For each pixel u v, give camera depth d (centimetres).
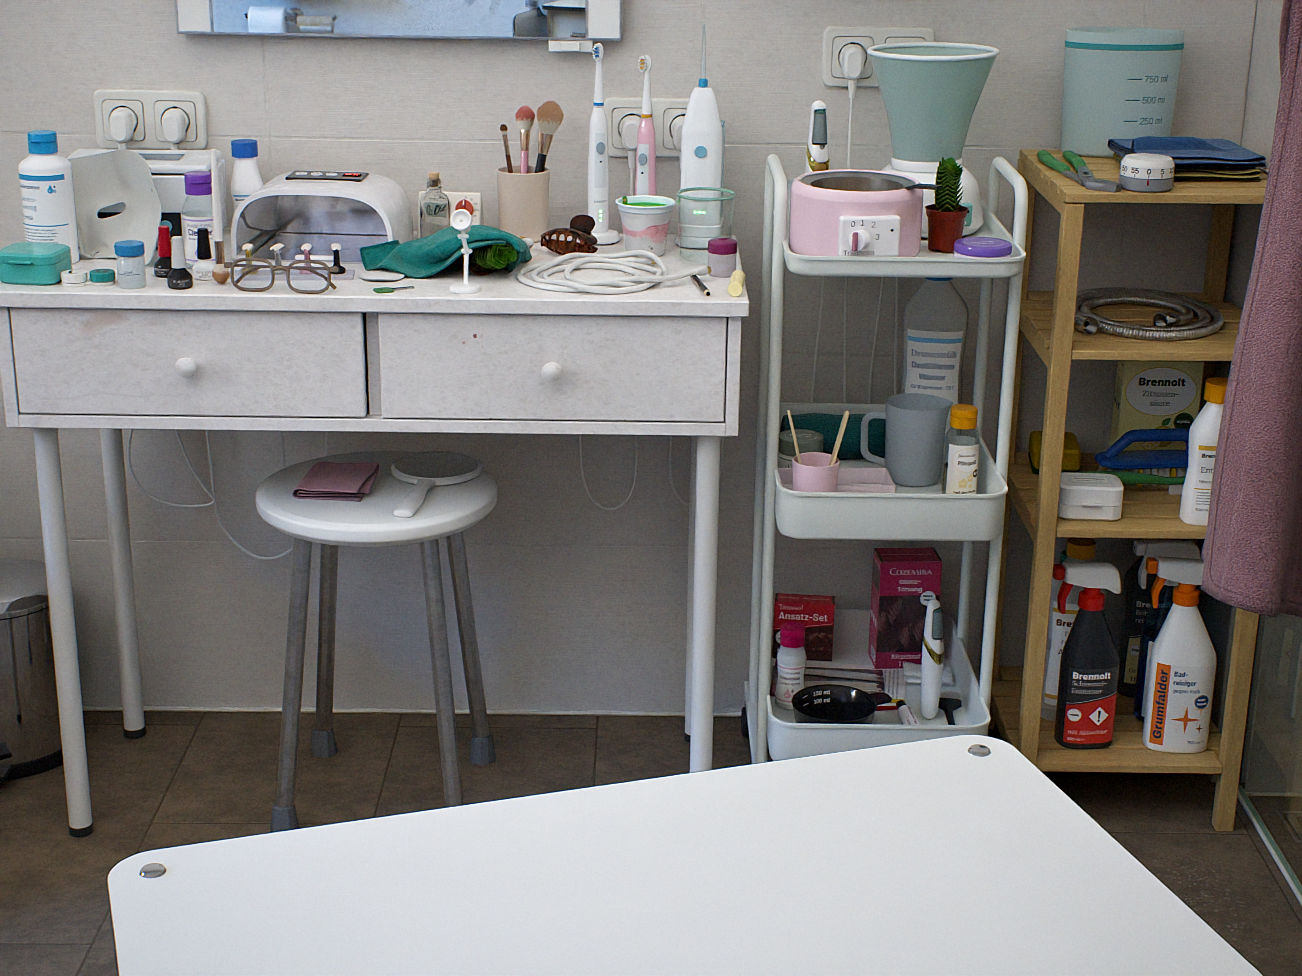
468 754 290.8
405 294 239.8
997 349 285.5
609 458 290.6
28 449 289.8
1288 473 221.3
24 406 244.0
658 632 299.8
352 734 296.5
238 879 88.5
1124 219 279.4
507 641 300.2
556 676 302.1
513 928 84.9
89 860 260.9
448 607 298.3
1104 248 280.7
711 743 263.2
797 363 286.0
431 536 252.4
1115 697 271.7
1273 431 219.6
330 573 277.7
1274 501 221.2
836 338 284.8
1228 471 224.5
